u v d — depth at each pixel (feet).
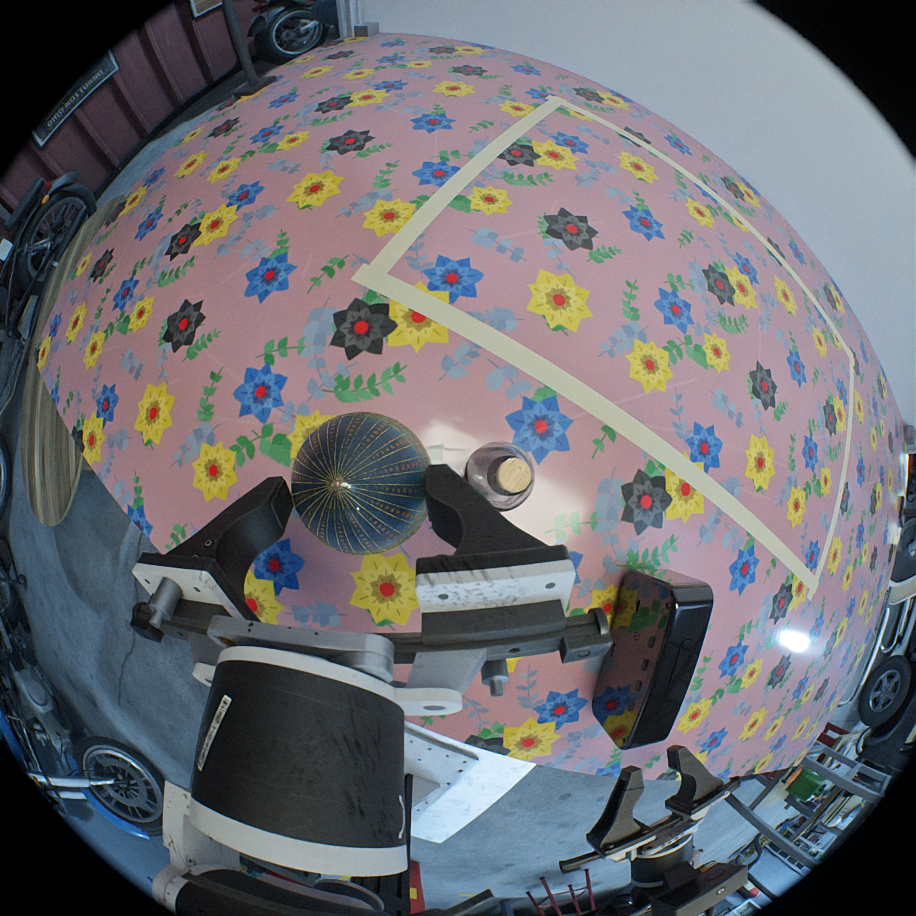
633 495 0.895
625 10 0.424
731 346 0.966
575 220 0.946
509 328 0.898
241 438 0.822
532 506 0.871
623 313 0.932
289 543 0.816
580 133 0.997
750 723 0.886
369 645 0.252
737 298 0.990
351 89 0.941
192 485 0.800
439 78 0.978
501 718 0.824
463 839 2.882
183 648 2.837
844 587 0.980
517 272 0.913
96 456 0.763
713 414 0.937
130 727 2.510
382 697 0.239
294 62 0.949
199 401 0.817
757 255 1.034
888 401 1.146
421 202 0.908
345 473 0.424
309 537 0.822
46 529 2.623
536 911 2.644
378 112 0.934
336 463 0.429
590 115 1.019
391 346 0.870
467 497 0.447
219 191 0.860
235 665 0.206
